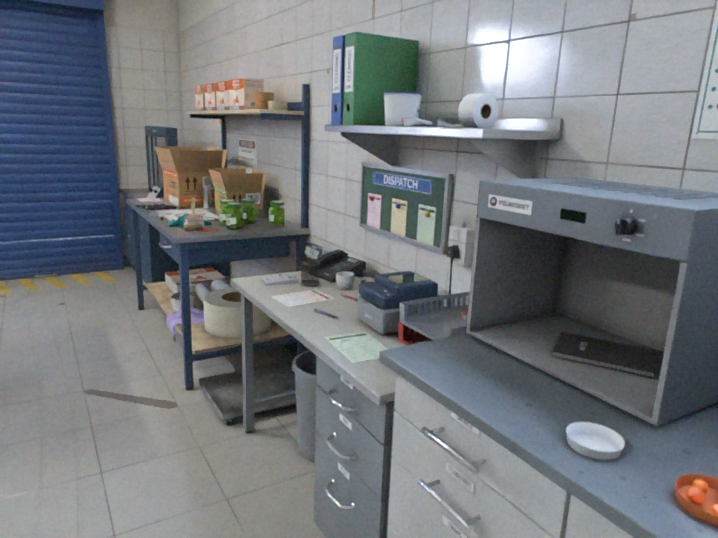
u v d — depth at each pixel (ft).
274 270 11.818
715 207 2.999
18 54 14.837
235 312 10.145
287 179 10.739
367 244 8.358
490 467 3.463
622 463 2.878
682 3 4.113
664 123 4.307
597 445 3.029
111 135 16.253
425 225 6.973
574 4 4.891
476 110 5.060
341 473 5.522
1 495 6.857
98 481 7.165
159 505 6.752
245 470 7.477
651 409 3.337
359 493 5.224
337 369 5.141
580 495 2.700
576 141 5.004
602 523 2.781
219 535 6.293
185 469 7.460
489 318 4.627
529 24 5.335
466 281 6.483
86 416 8.710
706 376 3.371
